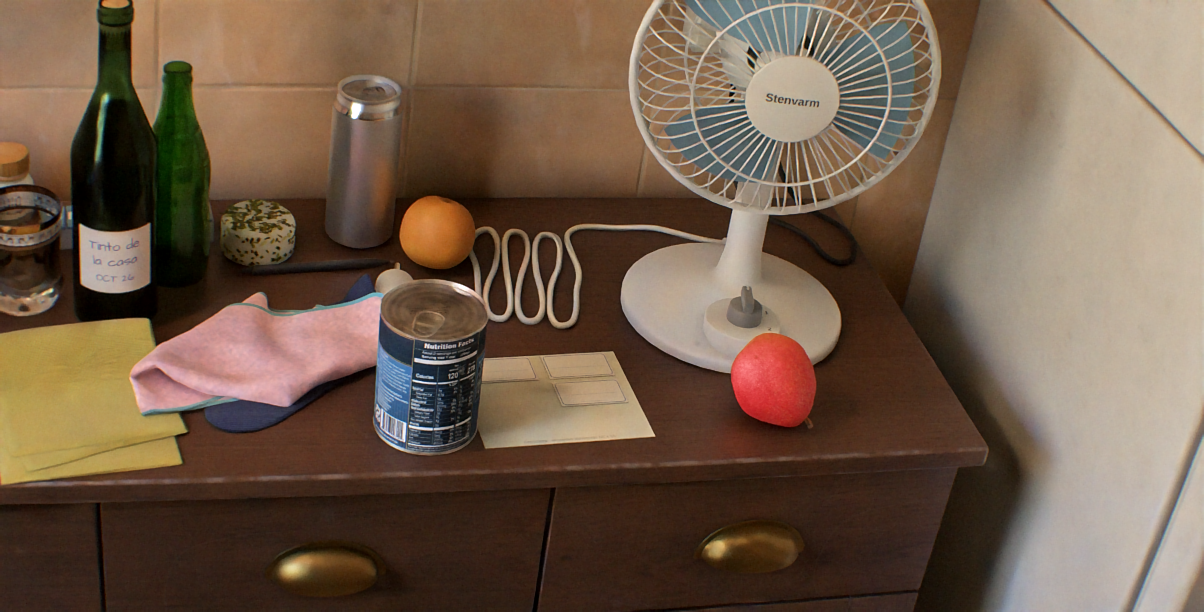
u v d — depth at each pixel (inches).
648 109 71.08
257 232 63.91
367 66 67.09
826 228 72.59
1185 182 55.65
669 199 72.78
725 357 62.51
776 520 61.40
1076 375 62.80
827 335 64.56
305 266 64.35
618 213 71.24
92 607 56.52
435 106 68.75
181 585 56.86
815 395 62.39
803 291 66.23
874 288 69.10
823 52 57.02
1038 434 65.59
